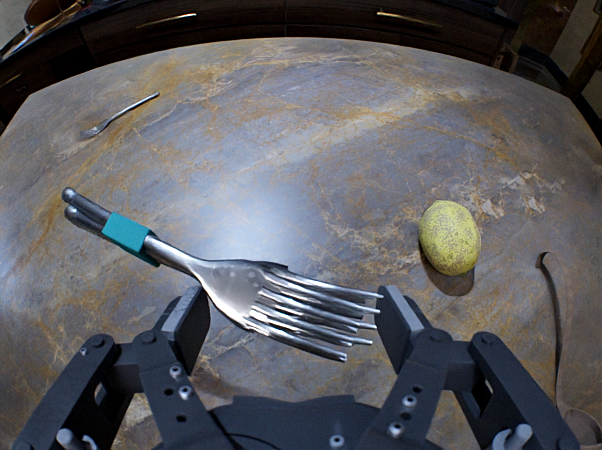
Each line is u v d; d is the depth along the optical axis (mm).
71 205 131
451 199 375
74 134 440
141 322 290
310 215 358
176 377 58
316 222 354
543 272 323
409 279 322
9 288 289
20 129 475
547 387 244
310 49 551
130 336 281
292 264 329
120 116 454
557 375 244
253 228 348
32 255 319
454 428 237
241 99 462
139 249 117
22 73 598
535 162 425
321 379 271
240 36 690
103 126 437
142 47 674
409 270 327
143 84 502
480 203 374
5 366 230
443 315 301
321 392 264
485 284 317
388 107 460
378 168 395
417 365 64
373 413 56
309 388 266
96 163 400
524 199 382
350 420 55
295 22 654
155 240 119
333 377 272
